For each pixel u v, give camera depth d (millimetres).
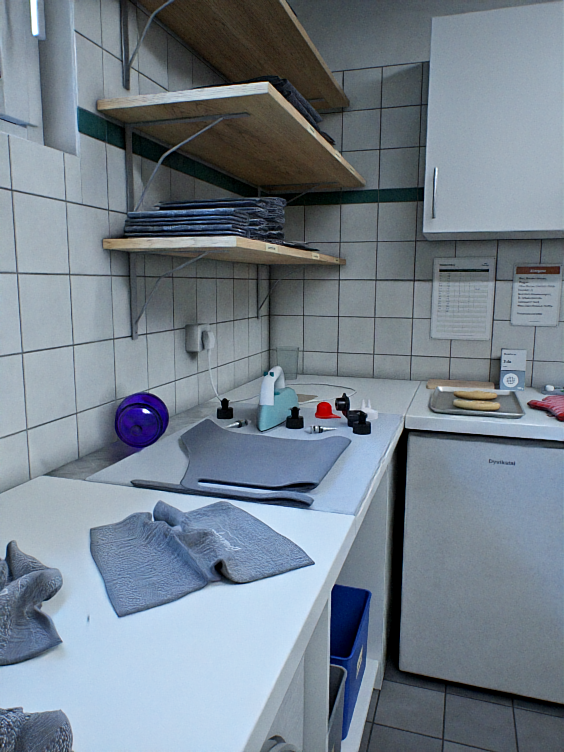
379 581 1783
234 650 606
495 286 2167
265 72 1859
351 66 2212
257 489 1068
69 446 1239
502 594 1722
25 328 1097
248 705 527
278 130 1426
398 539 2158
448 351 2251
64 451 1224
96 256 1295
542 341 2142
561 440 1573
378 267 2288
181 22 1505
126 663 584
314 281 2376
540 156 1755
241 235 1308
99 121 1280
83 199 1241
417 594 1804
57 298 1178
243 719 510
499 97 1766
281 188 2296
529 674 1732
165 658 592
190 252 1370
